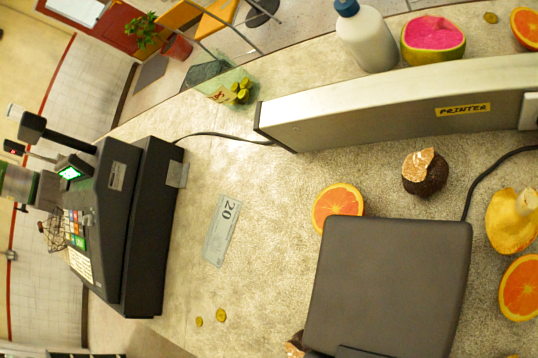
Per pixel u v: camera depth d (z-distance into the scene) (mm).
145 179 613
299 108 370
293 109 376
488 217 257
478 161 294
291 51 560
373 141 394
